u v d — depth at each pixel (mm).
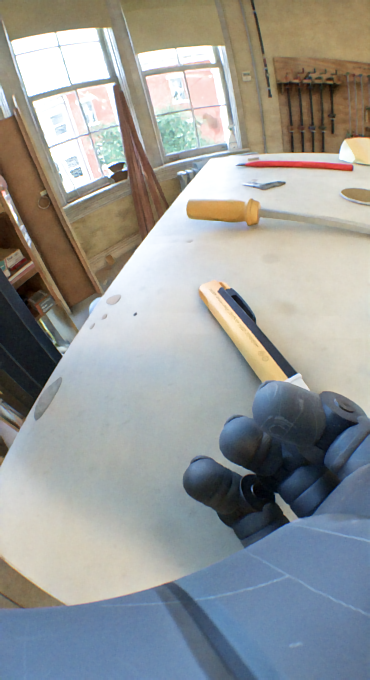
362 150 492
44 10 816
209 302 188
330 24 1116
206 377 155
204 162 2036
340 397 70
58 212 1498
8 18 714
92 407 154
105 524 97
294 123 1947
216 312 178
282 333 167
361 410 64
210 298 187
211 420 133
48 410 158
